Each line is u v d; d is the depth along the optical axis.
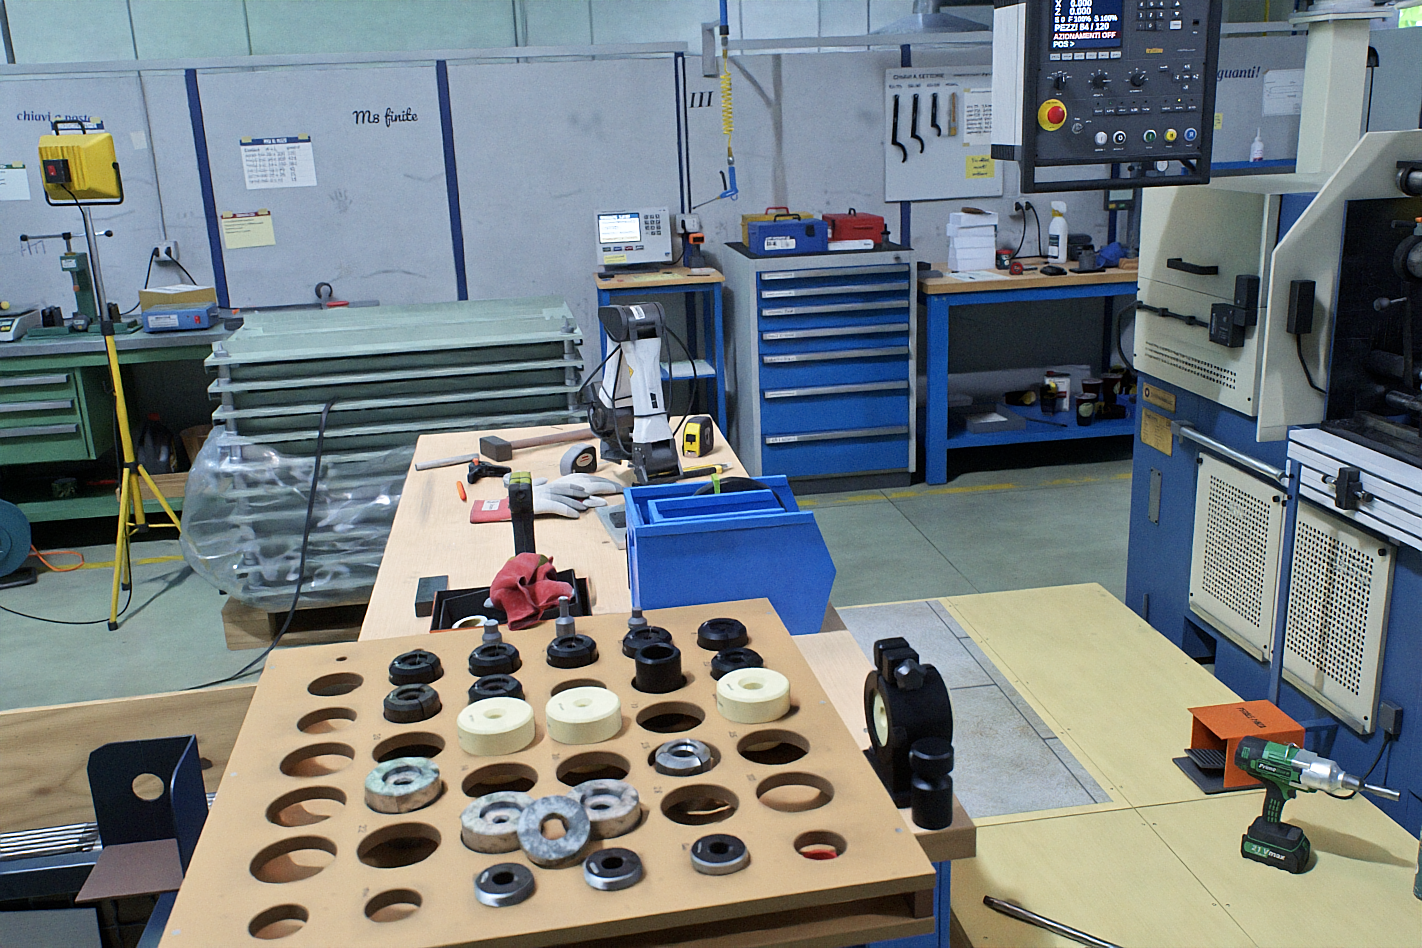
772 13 8.428
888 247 5.285
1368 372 2.918
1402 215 2.824
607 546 2.310
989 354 6.146
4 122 5.217
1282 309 2.857
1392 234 2.833
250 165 5.401
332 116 5.401
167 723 2.707
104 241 5.399
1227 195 3.212
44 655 4.118
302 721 1.545
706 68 5.560
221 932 1.137
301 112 5.379
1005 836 2.666
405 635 1.948
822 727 1.466
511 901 1.159
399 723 1.520
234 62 5.281
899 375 5.365
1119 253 5.506
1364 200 2.800
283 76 5.330
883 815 1.281
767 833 1.257
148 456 5.297
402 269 5.618
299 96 5.360
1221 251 3.261
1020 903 2.443
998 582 4.408
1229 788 2.794
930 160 5.824
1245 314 3.115
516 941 1.120
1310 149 3.784
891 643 1.433
